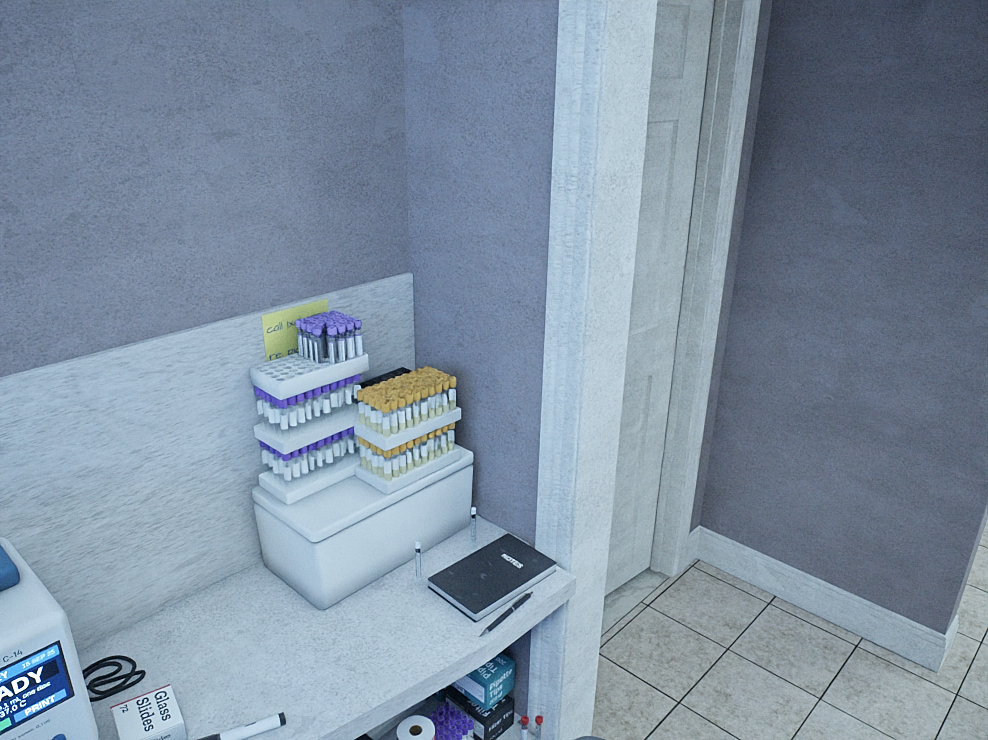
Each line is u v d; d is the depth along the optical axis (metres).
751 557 2.802
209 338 1.191
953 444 2.223
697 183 2.341
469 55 1.224
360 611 1.272
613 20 1.048
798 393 2.513
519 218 1.248
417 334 1.513
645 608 2.709
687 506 2.770
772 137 2.339
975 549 2.327
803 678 2.410
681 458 2.683
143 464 1.168
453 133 1.296
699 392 2.580
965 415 2.179
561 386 1.271
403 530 1.357
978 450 2.180
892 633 2.499
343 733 1.065
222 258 1.183
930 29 1.975
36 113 0.941
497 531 1.488
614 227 1.190
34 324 1.009
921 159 2.076
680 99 2.182
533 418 1.355
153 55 1.024
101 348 1.083
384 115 1.331
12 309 0.984
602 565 1.485
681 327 2.523
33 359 1.020
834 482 2.512
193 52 1.062
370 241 1.386
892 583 2.468
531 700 1.564
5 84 0.908
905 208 2.138
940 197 2.070
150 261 1.101
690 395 2.585
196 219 1.134
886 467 2.379
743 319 2.575
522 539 1.468
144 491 1.181
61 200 0.991
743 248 2.505
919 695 2.347
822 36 2.160
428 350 1.504
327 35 1.206
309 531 1.208
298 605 1.283
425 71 1.301
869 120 2.138
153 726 1.012
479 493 1.519
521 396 1.361
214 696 1.100
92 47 0.966
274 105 1.174
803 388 2.496
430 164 1.355
